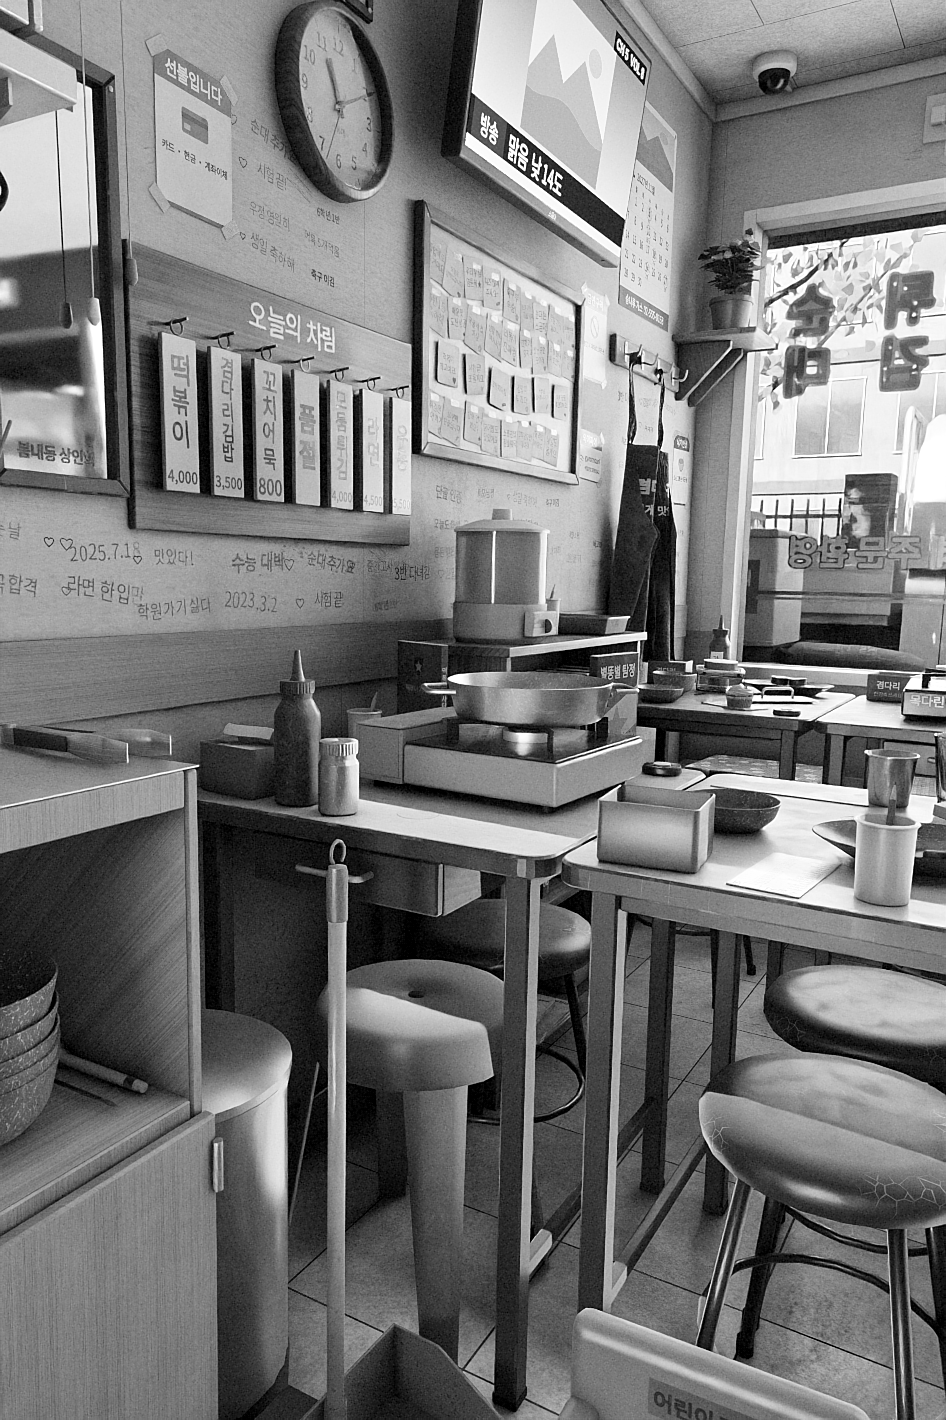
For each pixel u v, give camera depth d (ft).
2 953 3.149
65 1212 2.751
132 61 4.270
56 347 4.030
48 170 3.939
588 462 8.545
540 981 7.681
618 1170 5.904
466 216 6.581
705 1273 5.062
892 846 3.228
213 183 4.699
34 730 3.394
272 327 5.053
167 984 3.201
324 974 5.980
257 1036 4.236
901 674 8.947
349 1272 5.014
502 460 7.128
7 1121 2.792
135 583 4.509
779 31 8.940
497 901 6.019
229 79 4.737
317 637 5.580
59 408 4.064
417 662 5.921
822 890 3.418
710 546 10.895
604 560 9.038
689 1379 3.407
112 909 3.290
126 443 4.312
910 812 4.595
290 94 4.970
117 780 2.859
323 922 5.926
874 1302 4.897
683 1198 5.657
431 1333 4.325
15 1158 2.884
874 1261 5.186
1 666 3.935
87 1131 3.023
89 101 4.070
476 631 6.355
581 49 6.640
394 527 6.110
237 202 4.843
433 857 3.958
